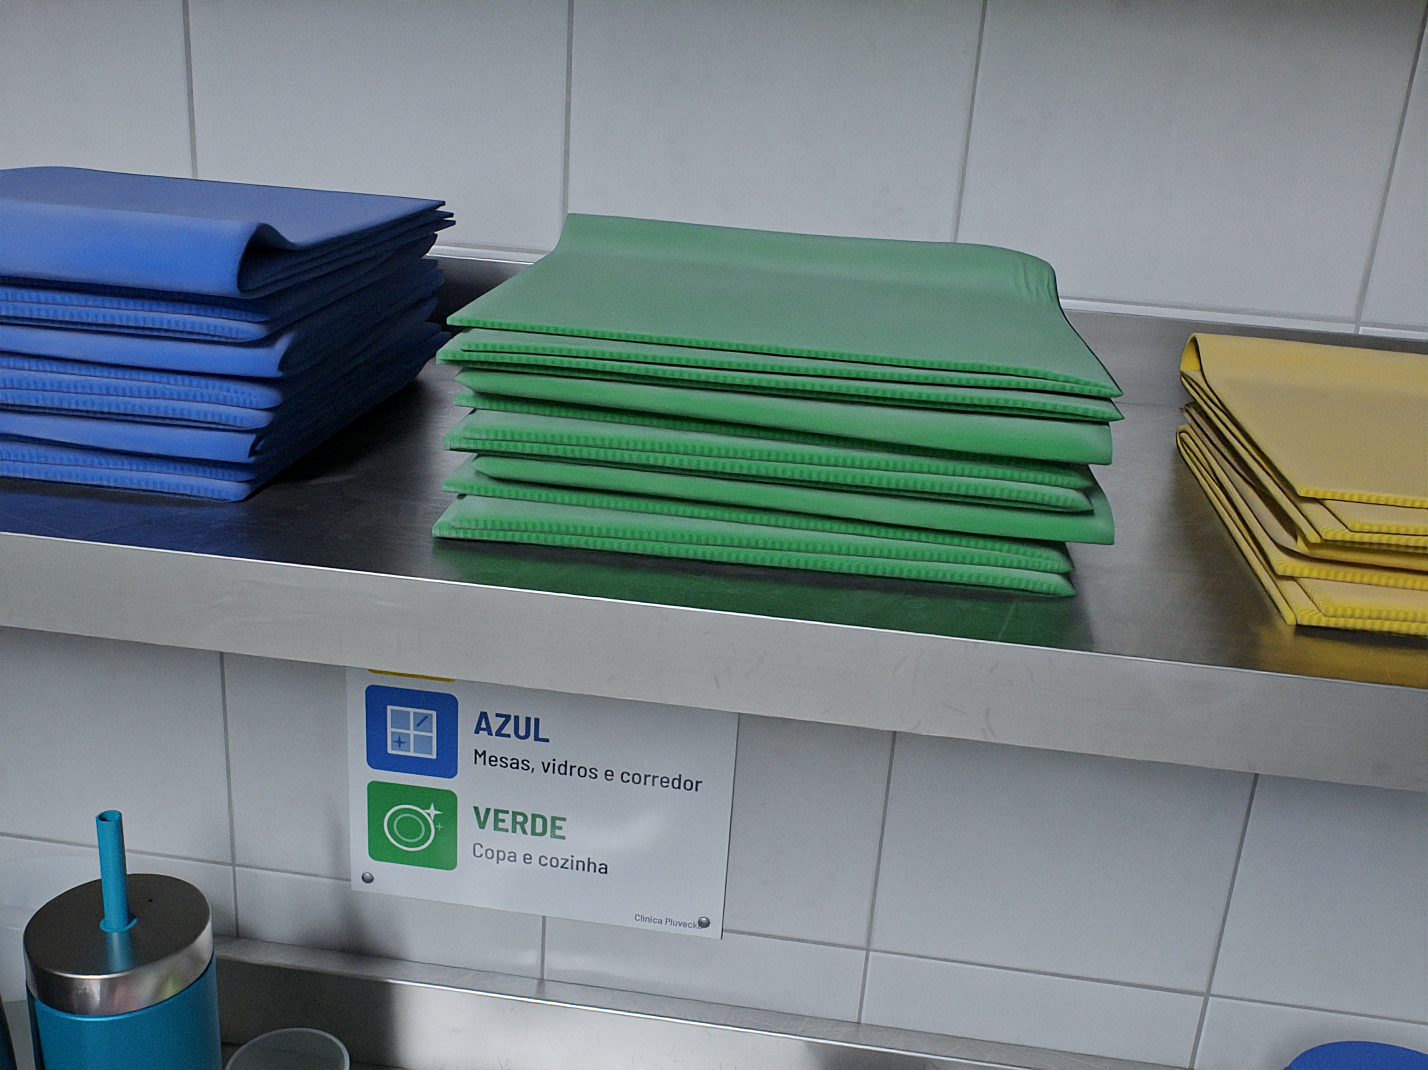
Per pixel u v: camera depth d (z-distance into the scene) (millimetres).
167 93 663
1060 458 394
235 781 784
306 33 645
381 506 446
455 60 641
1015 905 746
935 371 407
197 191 553
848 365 408
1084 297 640
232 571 399
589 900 777
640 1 622
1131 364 640
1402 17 586
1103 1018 763
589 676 396
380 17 639
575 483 422
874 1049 760
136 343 429
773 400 407
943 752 722
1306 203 614
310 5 641
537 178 653
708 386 406
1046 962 755
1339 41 592
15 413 437
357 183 665
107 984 551
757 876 761
